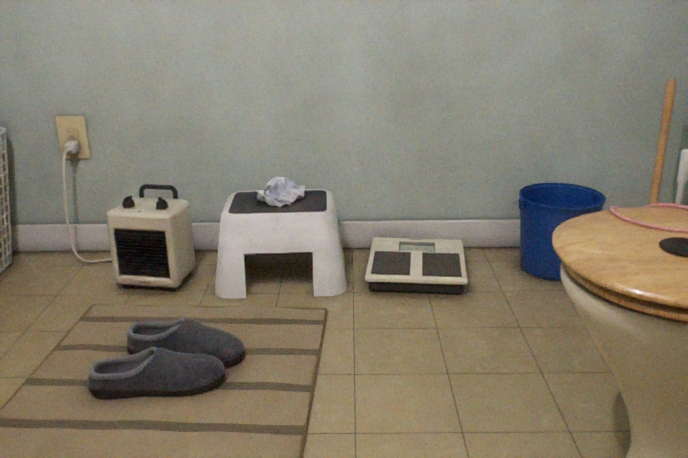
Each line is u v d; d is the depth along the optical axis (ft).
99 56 6.396
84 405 4.519
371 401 4.545
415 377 4.803
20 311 5.827
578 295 3.217
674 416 3.315
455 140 6.651
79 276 6.480
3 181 6.465
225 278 5.969
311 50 6.361
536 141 6.648
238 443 4.119
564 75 6.423
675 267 3.020
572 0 6.187
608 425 4.272
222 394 4.620
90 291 6.173
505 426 4.277
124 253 6.055
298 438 4.183
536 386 4.679
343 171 6.771
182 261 6.157
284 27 6.291
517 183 6.800
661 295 2.830
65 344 5.268
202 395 4.603
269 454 4.031
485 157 6.709
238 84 6.477
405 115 6.569
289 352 5.103
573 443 4.116
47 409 4.492
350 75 6.439
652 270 2.998
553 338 5.276
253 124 6.612
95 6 6.239
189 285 6.260
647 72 6.408
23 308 5.879
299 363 4.964
